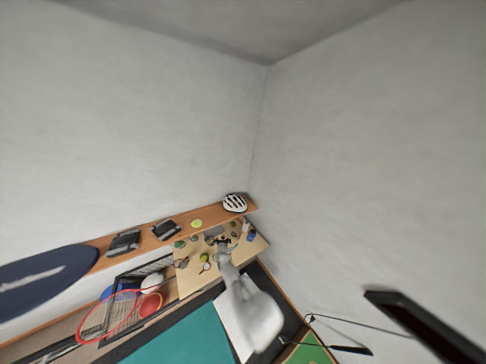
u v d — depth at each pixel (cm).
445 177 22.9
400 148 26.0
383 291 39.9
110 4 21.4
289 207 64.0
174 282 126.7
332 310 67.9
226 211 81.9
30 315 83.0
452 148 21.3
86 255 52.3
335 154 36.6
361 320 53.4
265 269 141.0
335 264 53.2
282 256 93.5
